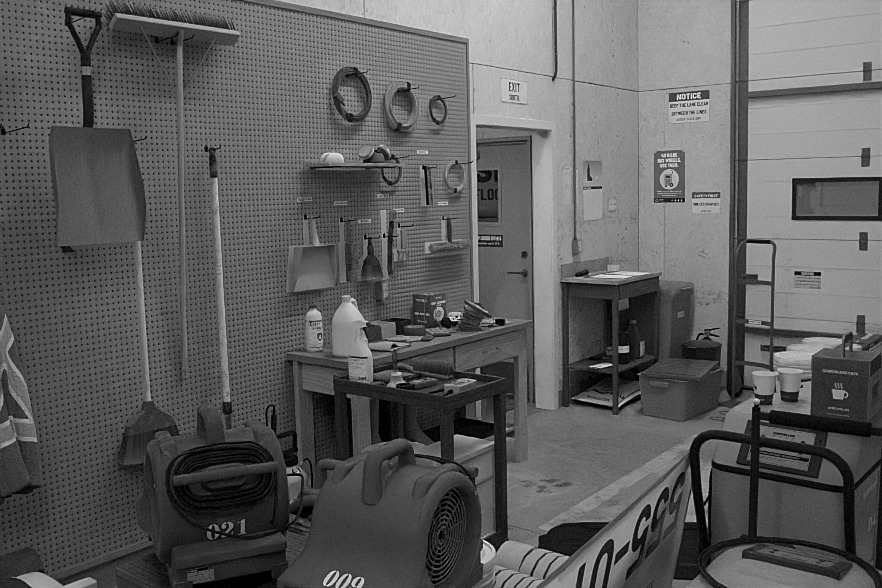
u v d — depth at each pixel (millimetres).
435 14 5110
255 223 4113
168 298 3759
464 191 5383
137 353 3653
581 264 6590
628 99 7107
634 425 5947
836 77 6190
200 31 3656
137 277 3577
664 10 7010
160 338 3738
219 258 3885
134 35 3554
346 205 4584
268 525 2572
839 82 6181
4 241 3183
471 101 5434
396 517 2370
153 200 3673
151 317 3697
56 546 3405
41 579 2648
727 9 6687
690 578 3577
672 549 3001
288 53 4212
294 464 4046
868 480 2802
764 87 6523
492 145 6717
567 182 6401
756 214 6667
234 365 4062
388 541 2361
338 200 4536
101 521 3558
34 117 3245
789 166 6470
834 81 6202
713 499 2946
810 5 6246
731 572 2341
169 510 2436
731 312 6817
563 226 6392
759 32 6500
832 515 2671
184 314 3778
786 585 2246
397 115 4859
